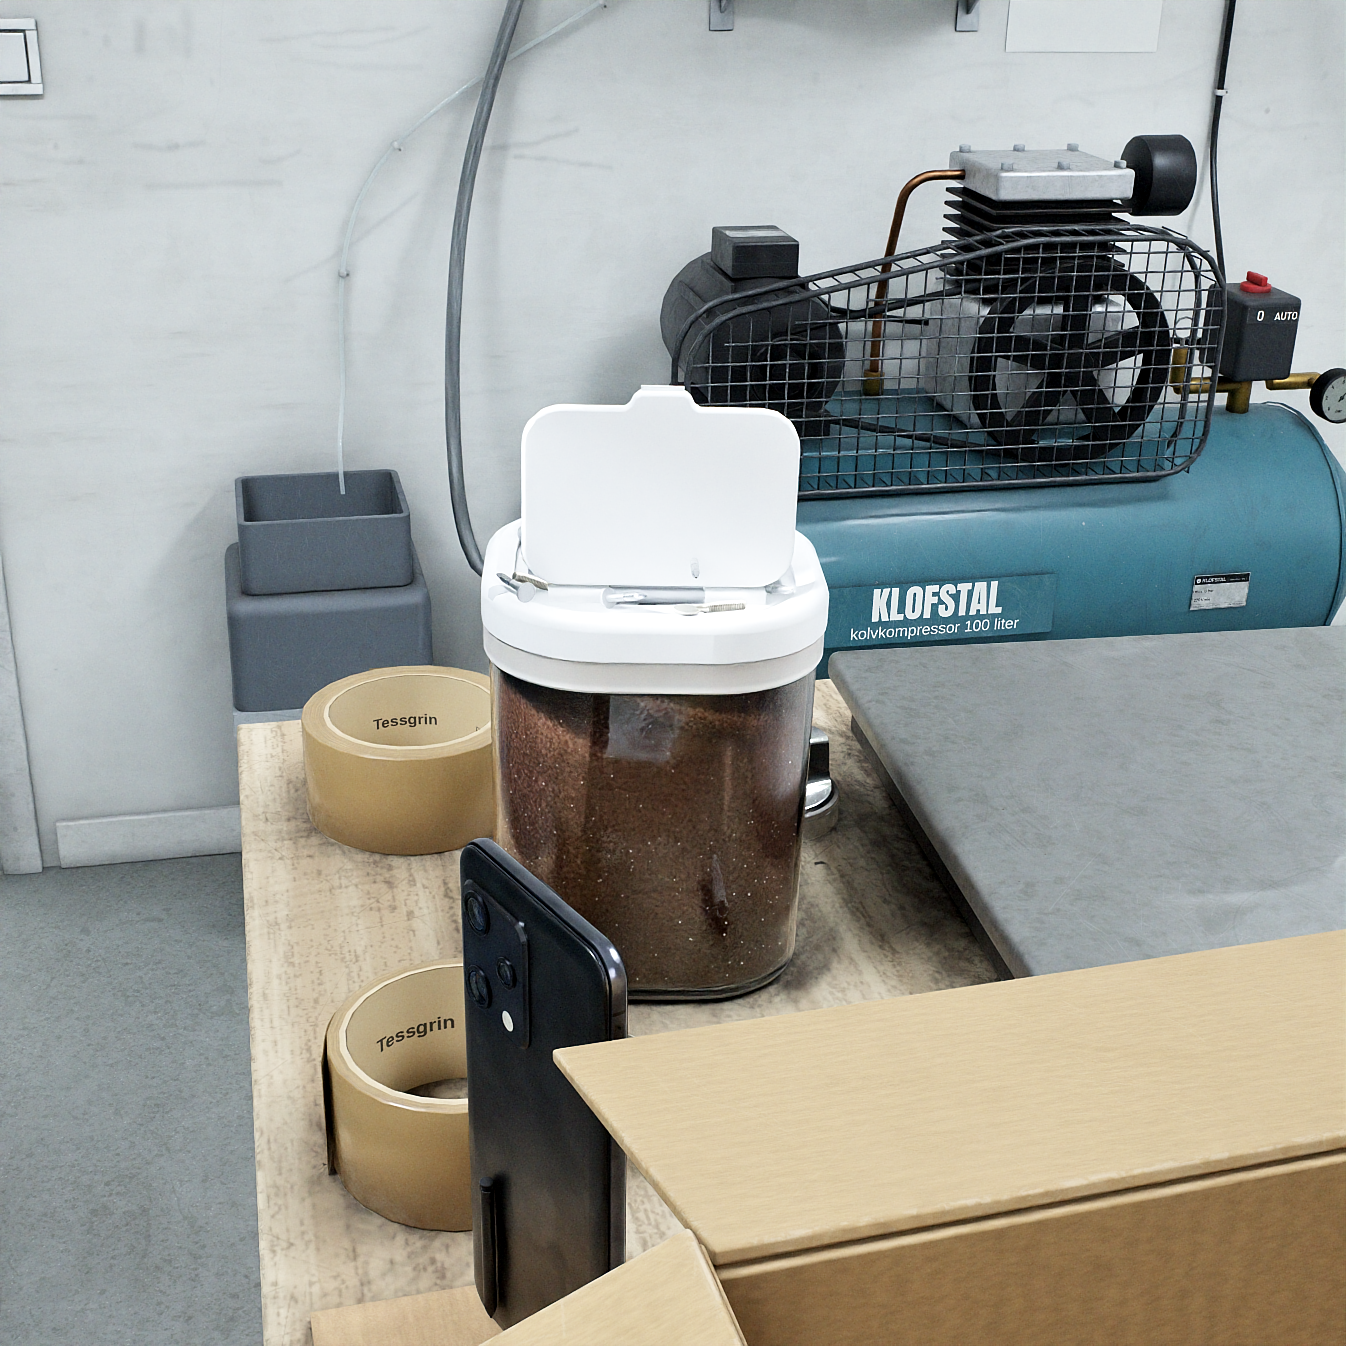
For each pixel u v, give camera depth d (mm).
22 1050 2127
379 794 802
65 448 2281
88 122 2135
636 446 649
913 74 2334
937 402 2307
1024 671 898
